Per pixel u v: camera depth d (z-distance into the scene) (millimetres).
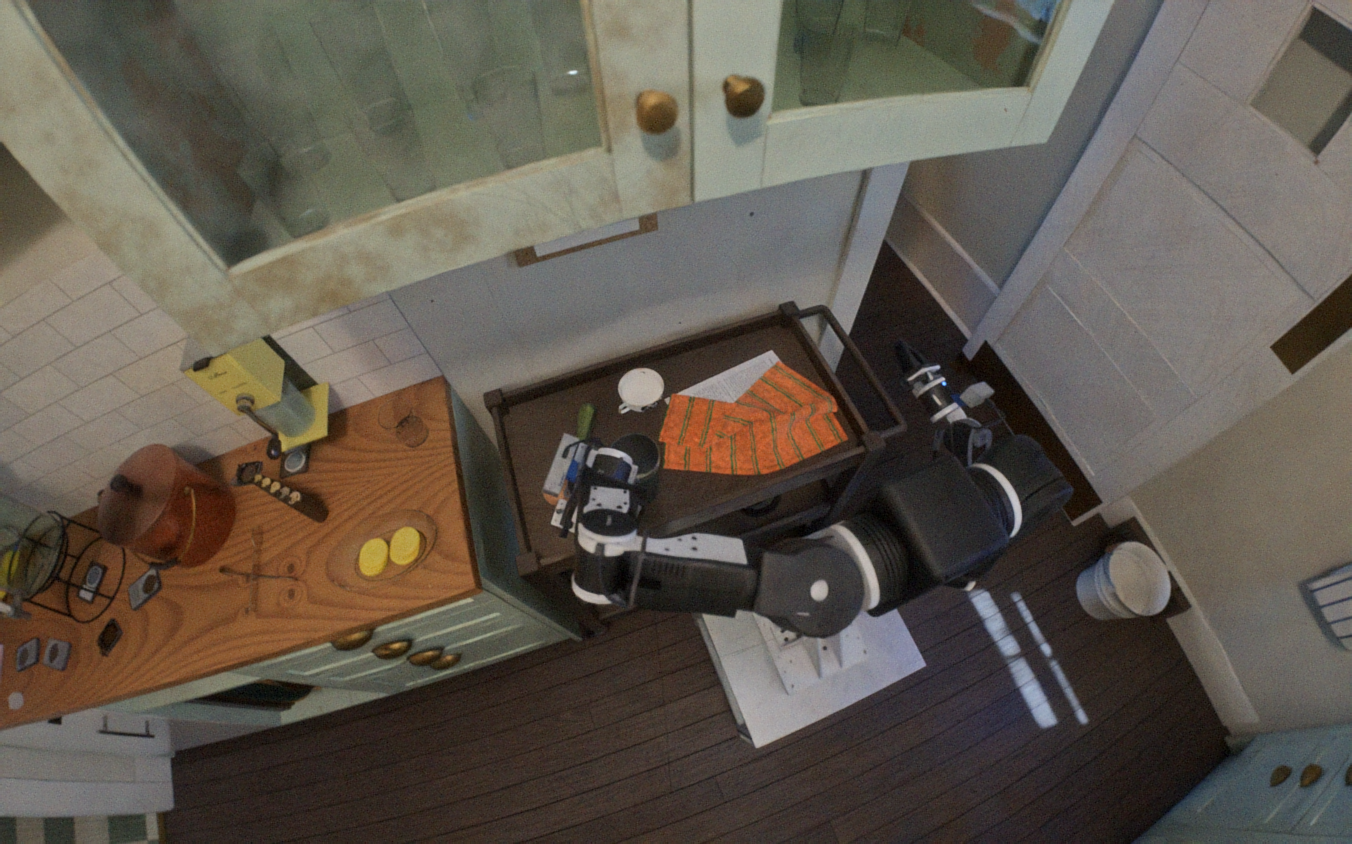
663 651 1580
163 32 333
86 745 960
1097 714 1407
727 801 1357
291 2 408
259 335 399
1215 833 916
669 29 324
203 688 895
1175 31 853
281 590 788
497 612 1046
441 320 905
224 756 1367
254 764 1364
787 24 633
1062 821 1256
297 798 1323
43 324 537
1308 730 999
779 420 1014
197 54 392
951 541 481
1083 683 1461
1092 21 400
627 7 302
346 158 518
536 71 585
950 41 591
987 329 1897
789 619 481
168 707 960
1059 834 1238
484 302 910
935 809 1314
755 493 956
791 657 1123
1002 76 542
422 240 396
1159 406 1270
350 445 932
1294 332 845
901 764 1386
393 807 1332
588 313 1033
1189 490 1375
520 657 1573
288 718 1350
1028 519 535
